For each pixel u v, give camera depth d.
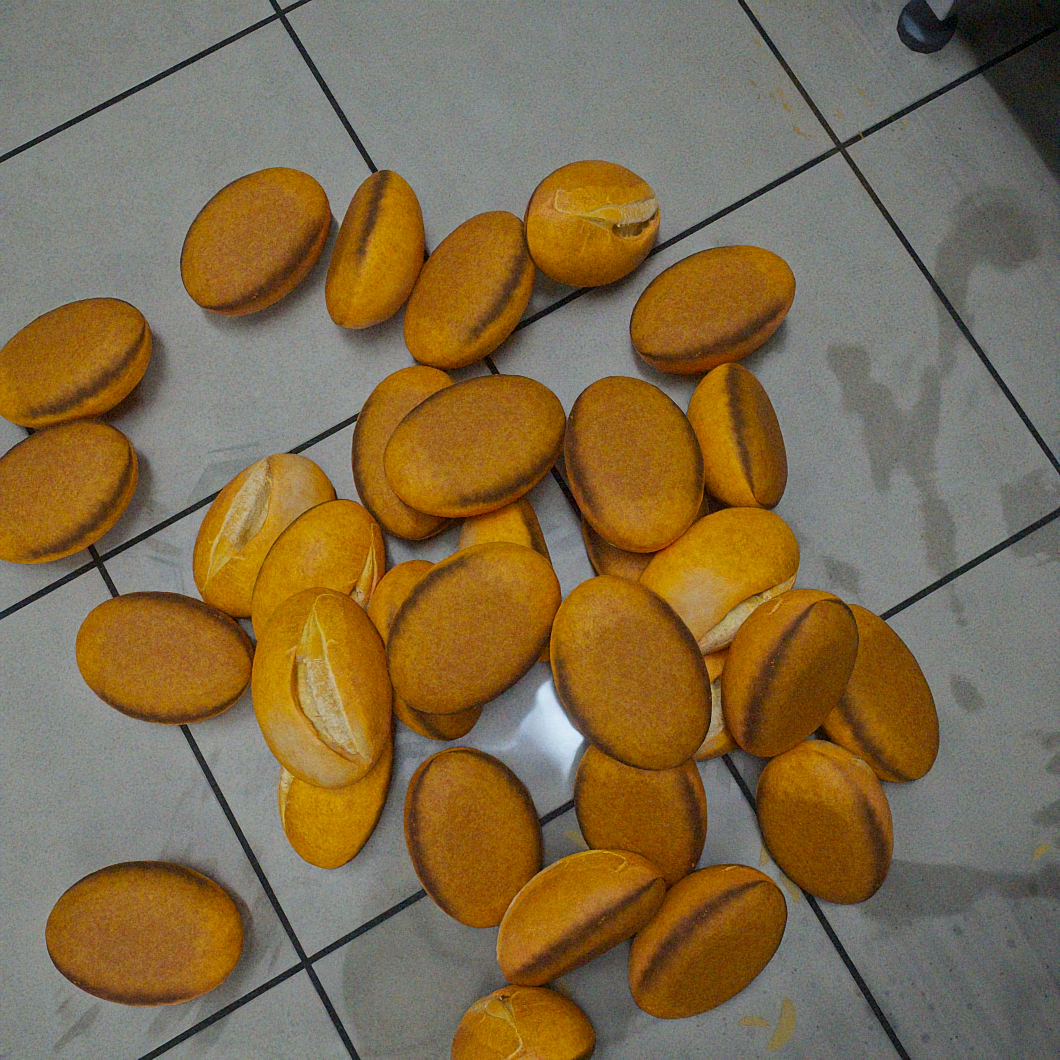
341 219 0.776
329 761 0.598
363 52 0.797
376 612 0.654
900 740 0.651
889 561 0.732
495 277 0.695
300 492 0.696
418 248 0.713
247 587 0.688
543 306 0.763
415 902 0.698
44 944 0.695
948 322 0.759
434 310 0.708
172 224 0.776
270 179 0.723
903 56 0.793
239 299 0.714
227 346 0.761
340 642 0.605
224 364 0.758
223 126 0.788
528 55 0.795
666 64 0.793
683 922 0.622
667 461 0.630
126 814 0.708
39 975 0.692
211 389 0.755
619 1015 0.685
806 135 0.783
